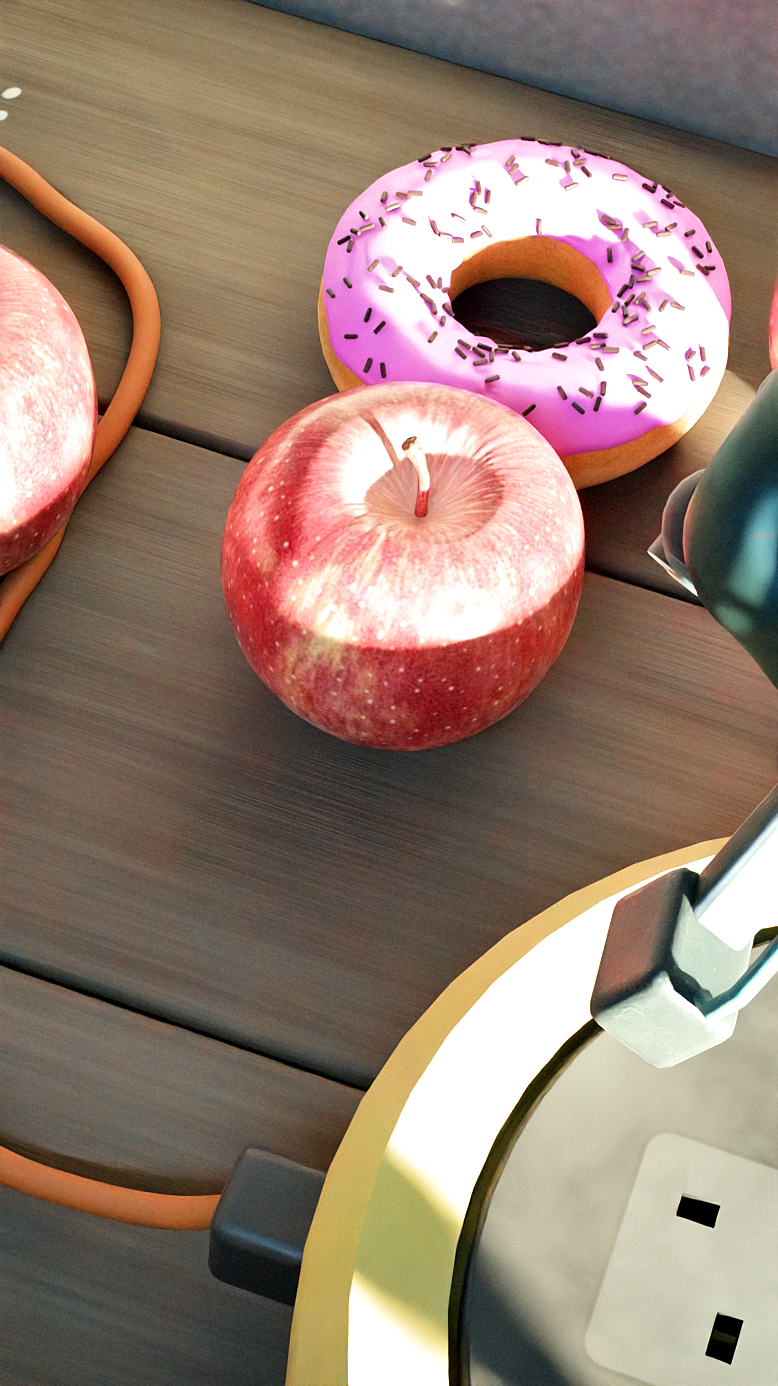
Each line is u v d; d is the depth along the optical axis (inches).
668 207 29.18
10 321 25.97
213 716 27.02
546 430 27.64
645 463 28.46
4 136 30.91
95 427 26.83
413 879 26.19
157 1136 24.63
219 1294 23.89
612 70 31.57
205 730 26.93
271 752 26.84
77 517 28.20
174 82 31.52
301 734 26.97
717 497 17.95
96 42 31.77
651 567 28.31
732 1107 21.91
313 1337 20.99
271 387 29.25
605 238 29.00
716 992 17.73
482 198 29.10
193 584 27.84
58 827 26.25
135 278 29.58
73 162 30.77
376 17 32.12
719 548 17.92
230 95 31.47
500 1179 21.46
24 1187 23.92
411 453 24.91
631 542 28.46
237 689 27.20
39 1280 23.86
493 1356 20.70
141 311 29.36
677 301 28.43
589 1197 21.42
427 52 32.27
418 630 24.78
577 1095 21.88
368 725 25.56
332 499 25.10
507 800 26.72
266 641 25.47
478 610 24.85
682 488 18.64
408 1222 21.21
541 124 31.52
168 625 27.56
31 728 26.82
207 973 25.52
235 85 31.55
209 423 28.95
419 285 28.32
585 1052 22.08
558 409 27.67
